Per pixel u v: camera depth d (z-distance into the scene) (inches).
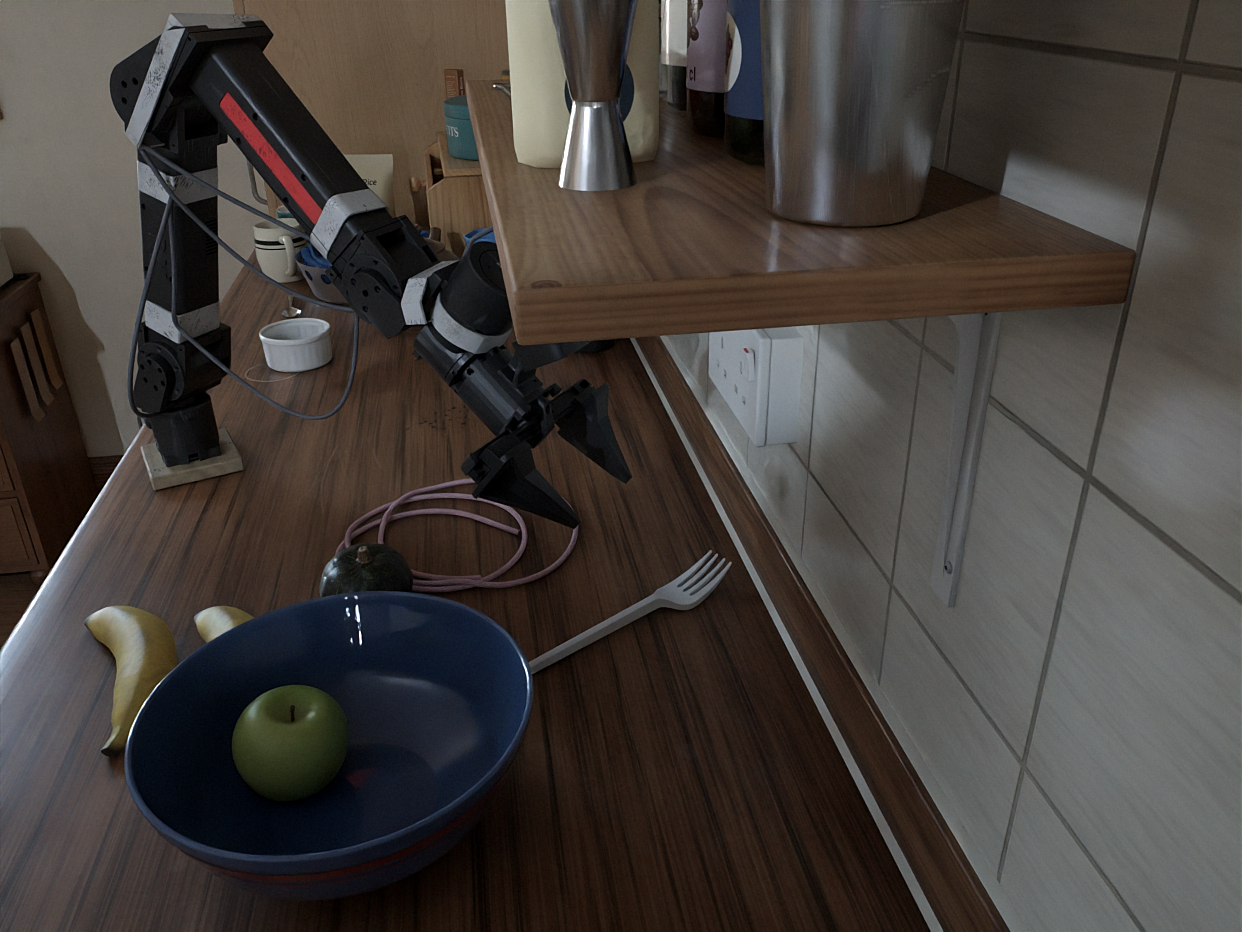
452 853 23.23
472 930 21.39
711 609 31.76
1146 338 13.70
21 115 92.47
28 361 94.62
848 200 14.75
